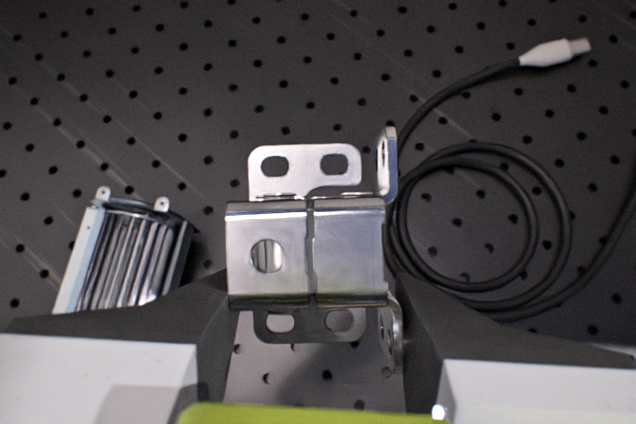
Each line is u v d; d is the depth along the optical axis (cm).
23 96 39.5
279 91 38.6
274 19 40.3
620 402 9.0
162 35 40.4
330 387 32.9
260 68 39.2
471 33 39.2
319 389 32.9
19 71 40.1
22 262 36.0
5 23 41.4
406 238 34.6
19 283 35.6
